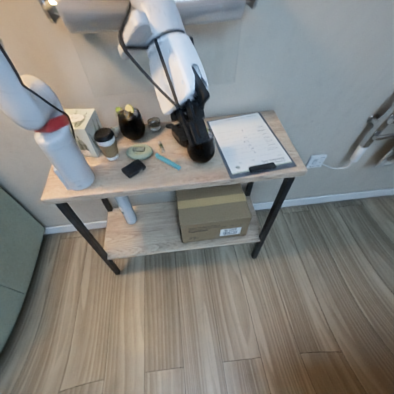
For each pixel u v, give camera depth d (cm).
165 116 97.1
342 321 119.9
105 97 88.2
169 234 126.3
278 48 80.7
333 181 145.7
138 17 33.7
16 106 51.8
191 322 122.5
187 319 123.4
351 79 93.2
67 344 119.3
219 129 92.4
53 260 146.4
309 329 118.1
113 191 76.8
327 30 79.1
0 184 118.2
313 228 151.0
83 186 77.2
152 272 138.9
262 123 93.3
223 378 108.3
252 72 86.4
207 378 108.6
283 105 98.9
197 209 113.4
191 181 77.8
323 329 118.0
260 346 114.8
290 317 121.6
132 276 138.1
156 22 37.2
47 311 128.9
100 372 112.0
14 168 110.8
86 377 111.4
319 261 138.2
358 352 113.4
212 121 95.6
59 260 146.2
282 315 122.4
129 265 142.1
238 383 107.2
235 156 83.2
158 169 81.8
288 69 86.9
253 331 118.7
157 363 112.7
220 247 146.1
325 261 138.0
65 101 87.7
